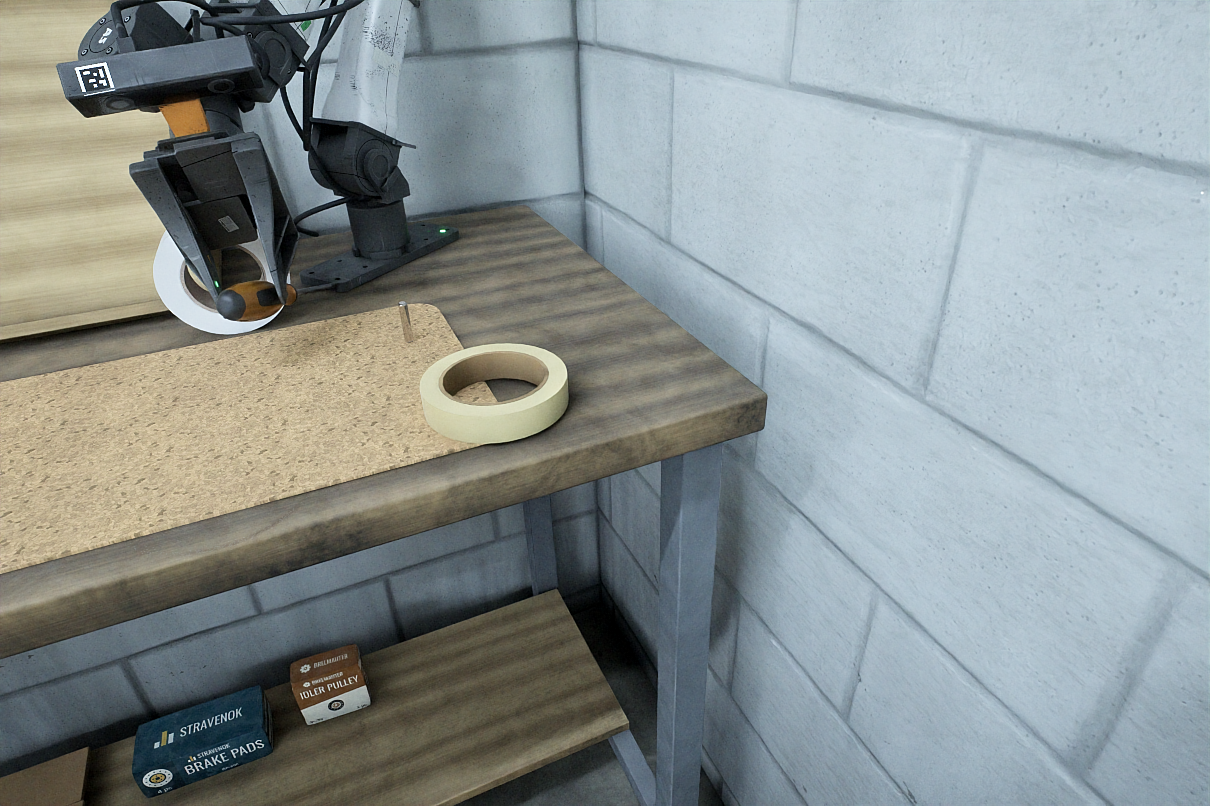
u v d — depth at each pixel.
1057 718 0.520
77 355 0.666
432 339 0.667
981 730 0.593
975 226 0.484
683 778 0.868
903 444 0.597
